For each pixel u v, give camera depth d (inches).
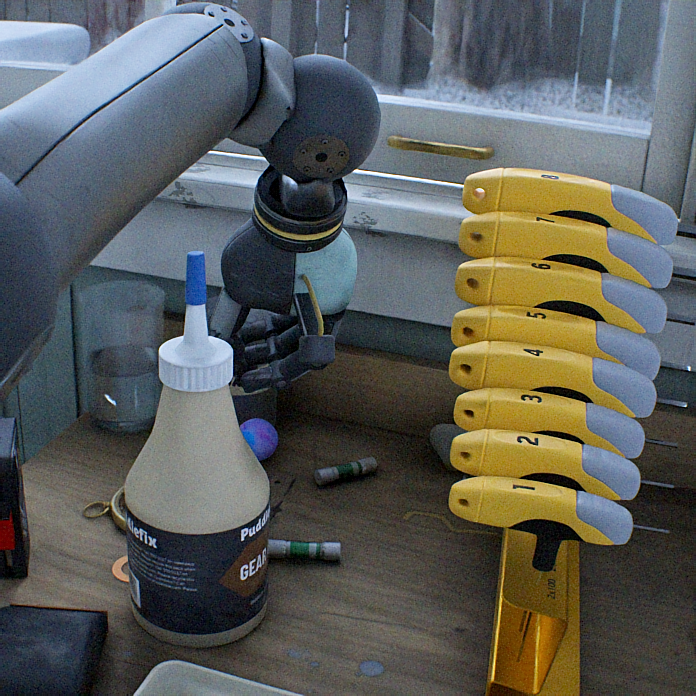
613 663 25.49
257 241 25.86
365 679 24.62
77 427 35.19
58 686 21.71
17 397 42.40
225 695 23.43
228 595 24.70
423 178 34.76
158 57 18.28
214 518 23.65
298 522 30.80
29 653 22.55
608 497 22.57
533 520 21.79
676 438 33.09
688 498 33.14
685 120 31.23
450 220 31.48
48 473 32.32
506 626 25.01
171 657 24.88
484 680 24.77
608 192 26.92
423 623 26.74
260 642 25.66
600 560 29.73
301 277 25.89
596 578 28.90
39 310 12.41
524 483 22.15
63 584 27.19
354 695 24.07
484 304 26.19
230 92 20.05
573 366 23.99
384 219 32.13
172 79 18.08
